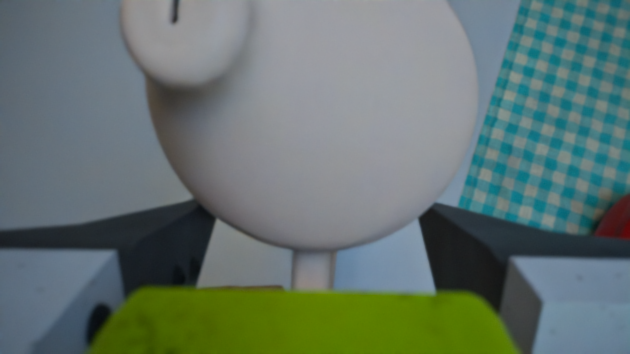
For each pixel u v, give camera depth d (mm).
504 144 385
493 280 73
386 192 90
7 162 378
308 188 85
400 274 358
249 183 84
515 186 376
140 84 397
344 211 89
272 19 73
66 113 389
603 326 58
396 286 356
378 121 84
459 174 379
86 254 66
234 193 86
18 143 382
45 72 399
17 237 76
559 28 413
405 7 89
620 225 323
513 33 411
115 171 377
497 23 415
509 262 68
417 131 88
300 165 82
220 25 61
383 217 92
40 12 413
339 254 362
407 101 87
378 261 361
